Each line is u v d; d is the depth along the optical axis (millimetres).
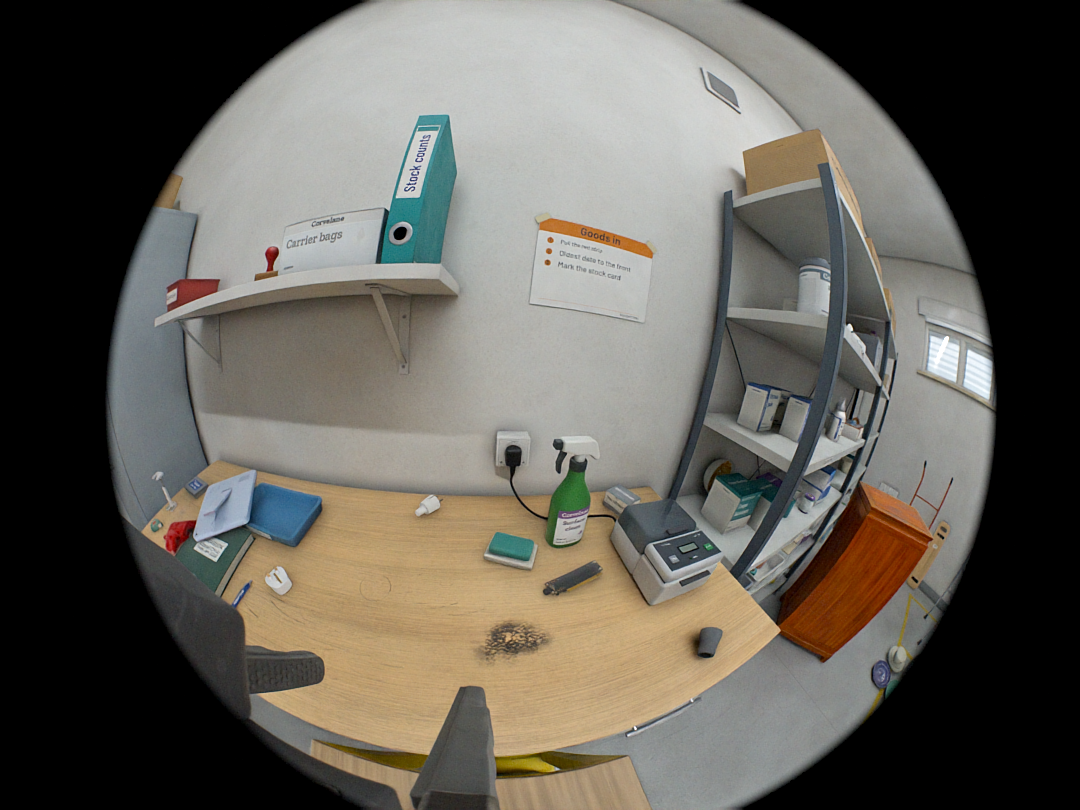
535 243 496
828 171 173
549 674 240
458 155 381
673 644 280
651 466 772
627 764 83
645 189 495
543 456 666
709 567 371
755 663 598
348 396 498
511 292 521
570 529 490
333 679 129
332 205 340
